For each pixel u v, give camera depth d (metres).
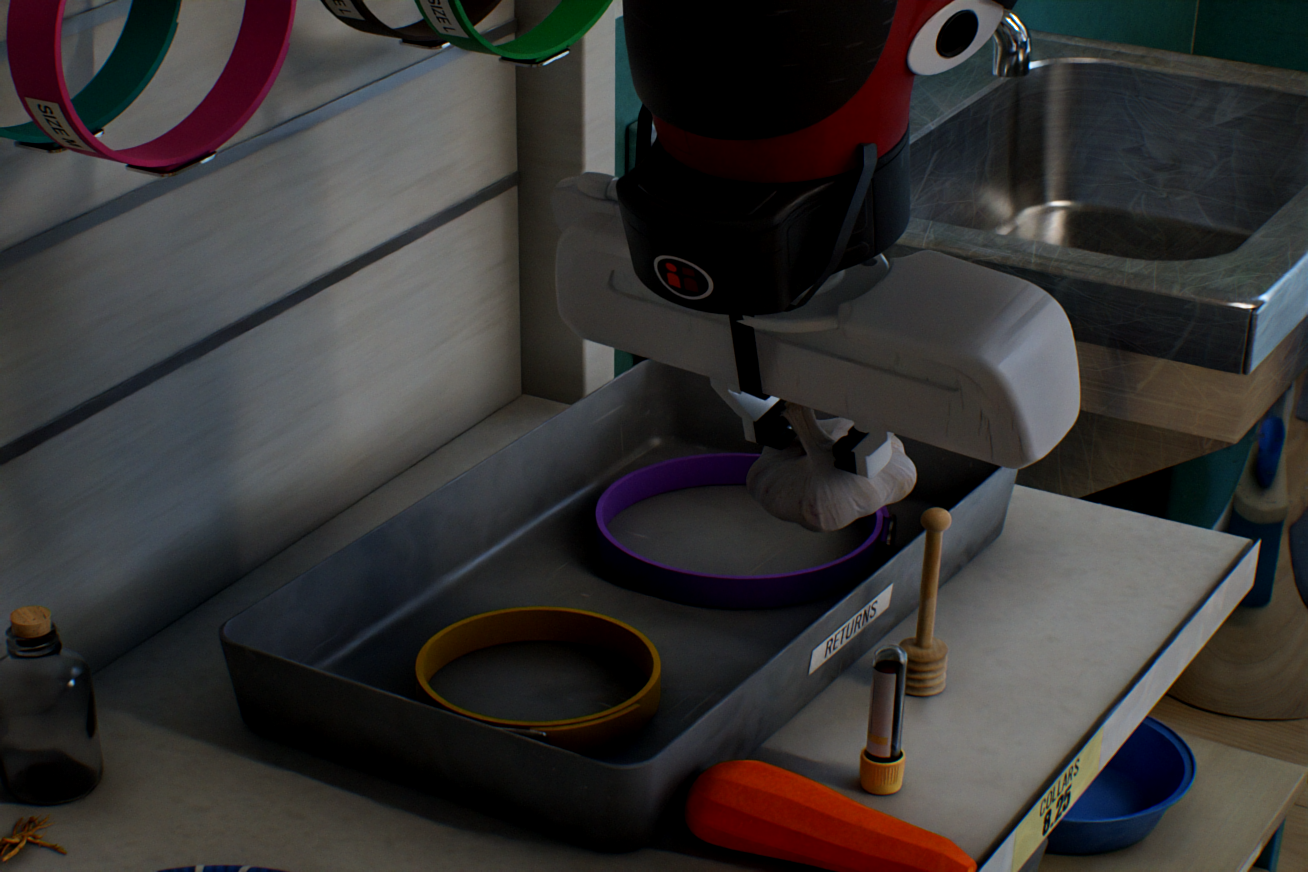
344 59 1.201
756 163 0.885
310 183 1.206
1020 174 1.774
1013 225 1.769
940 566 1.220
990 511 1.251
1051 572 1.256
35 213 1.050
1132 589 1.242
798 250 0.901
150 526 1.177
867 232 0.920
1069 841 1.958
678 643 1.191
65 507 1.121
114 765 1.105
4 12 1.001
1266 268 1.434
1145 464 1.478
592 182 0.999
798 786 1.035
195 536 1.209
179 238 1.134
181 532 1.199
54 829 1.063
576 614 1.181
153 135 1.099
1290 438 2.235
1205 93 1.734
